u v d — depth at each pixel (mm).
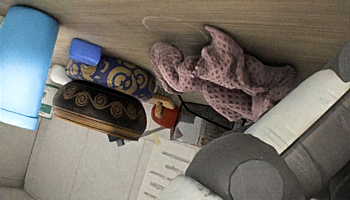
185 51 287
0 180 1171
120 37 303
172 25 229
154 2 196
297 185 76
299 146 79
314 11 147
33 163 1256
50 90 744
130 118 410
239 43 225
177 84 257
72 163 1118
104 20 262
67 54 495
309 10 148
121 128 405
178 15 206
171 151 894
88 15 260
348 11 136
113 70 399
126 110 407
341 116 82
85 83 411
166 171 886
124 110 405
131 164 965
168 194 78
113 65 401
